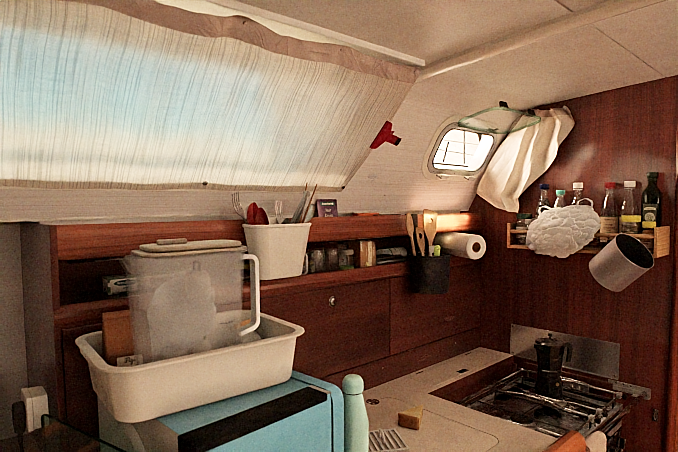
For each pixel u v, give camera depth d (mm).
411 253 1805
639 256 1526
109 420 994
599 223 1736
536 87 1646
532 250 1969
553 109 1833
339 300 1572
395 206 1835
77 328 1044
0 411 1287
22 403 1021
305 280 1467
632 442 1701
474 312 2123
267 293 1377
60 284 1376
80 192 1074
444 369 1875
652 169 1628
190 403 877
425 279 1703
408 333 1817
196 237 1229
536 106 1925
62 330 1025
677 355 1579
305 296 1476
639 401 1596
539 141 1889
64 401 1028
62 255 1021
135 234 1124
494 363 1937
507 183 1990
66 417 1040
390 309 1744
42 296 1091
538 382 1714
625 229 1583
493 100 1771
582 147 1803
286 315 1430
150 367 803
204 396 894
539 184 1936
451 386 1733
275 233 1278
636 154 1664
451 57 1293
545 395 1686
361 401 1052
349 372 1614
